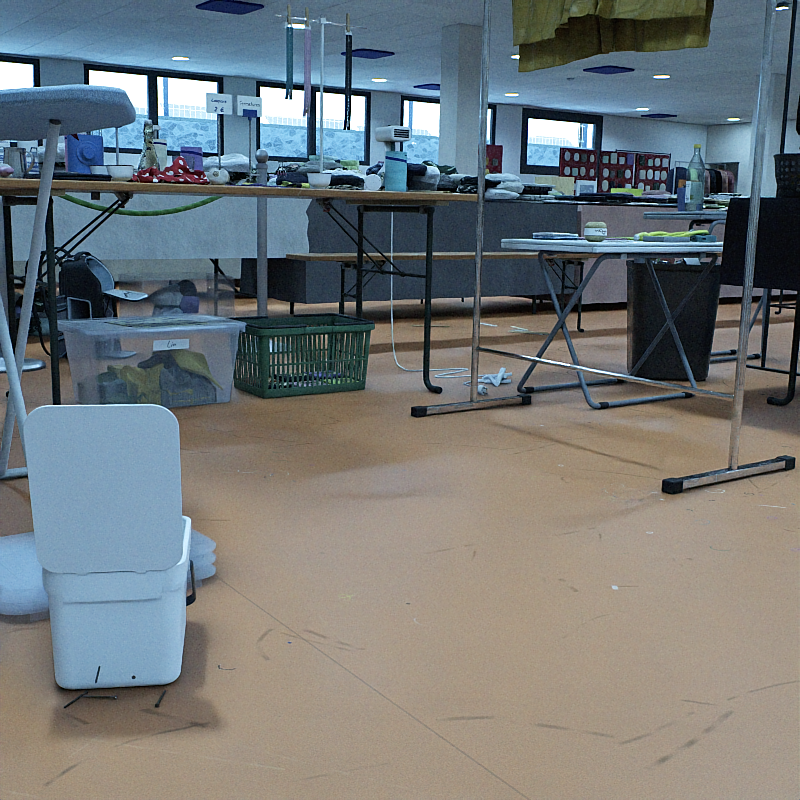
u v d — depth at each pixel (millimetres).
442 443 3057
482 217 3456
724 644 1657
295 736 1339
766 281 3401
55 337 3095
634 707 1438
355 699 1444
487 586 1893
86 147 3371
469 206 6545
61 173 2984
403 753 1303
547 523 2287
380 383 4096
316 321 4110
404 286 6355
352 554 2053
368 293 6199
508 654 1602
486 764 1281
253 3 10946
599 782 1245
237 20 11987
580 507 2418
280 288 6109
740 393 2650
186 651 1588
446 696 1459
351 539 2147
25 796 1189
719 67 14872
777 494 2569
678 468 2814
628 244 3505
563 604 1813
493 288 6735
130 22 12256
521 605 1804
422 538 2163
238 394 3788
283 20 11928
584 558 2059
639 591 1884
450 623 1719
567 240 3691
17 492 2441
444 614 1757
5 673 1499
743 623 1744
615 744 1336
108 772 1243
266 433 3141
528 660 1582
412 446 3009
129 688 1462
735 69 15033
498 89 18125
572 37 3069
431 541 2145
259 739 1329
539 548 2115
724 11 10838
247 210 5653
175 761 1272
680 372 4306
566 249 3537
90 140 3397
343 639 1645
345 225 6032
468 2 10681
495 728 1371
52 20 12222
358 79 17172
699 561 2055
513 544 2137
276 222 5760
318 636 1655
